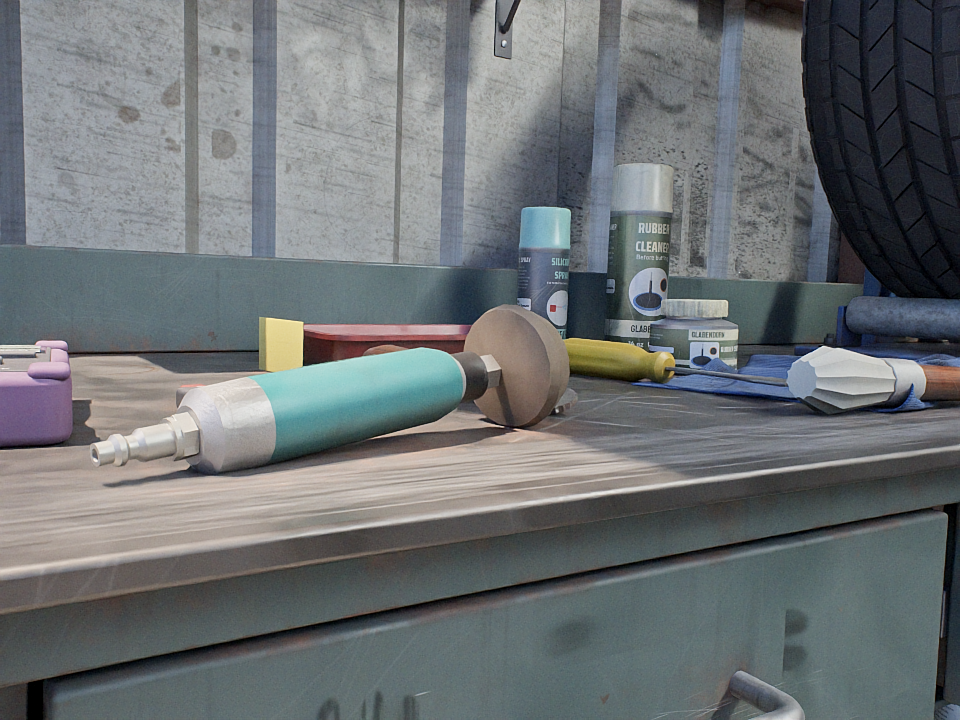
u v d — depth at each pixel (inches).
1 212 31.14
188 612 10.22
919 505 18.28
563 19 42.32
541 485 12.21
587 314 40.12
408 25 38.89
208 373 24.56
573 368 27.70
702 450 15.33
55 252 28.07
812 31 33.70
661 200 34.65
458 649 12.43
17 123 30.61
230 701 10.68
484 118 40.46
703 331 28.21
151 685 10.15
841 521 16.90
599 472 13.21
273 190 35.52
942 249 33.67
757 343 46.65
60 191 31.32
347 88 36.72
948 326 35.38
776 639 16.29
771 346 45.82
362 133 37.27
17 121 30.60
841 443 16.59
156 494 11.04
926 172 31.63
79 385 21.13
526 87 41.55
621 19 44.24
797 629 16.55
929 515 18.80
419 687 12.14
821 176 35.63
